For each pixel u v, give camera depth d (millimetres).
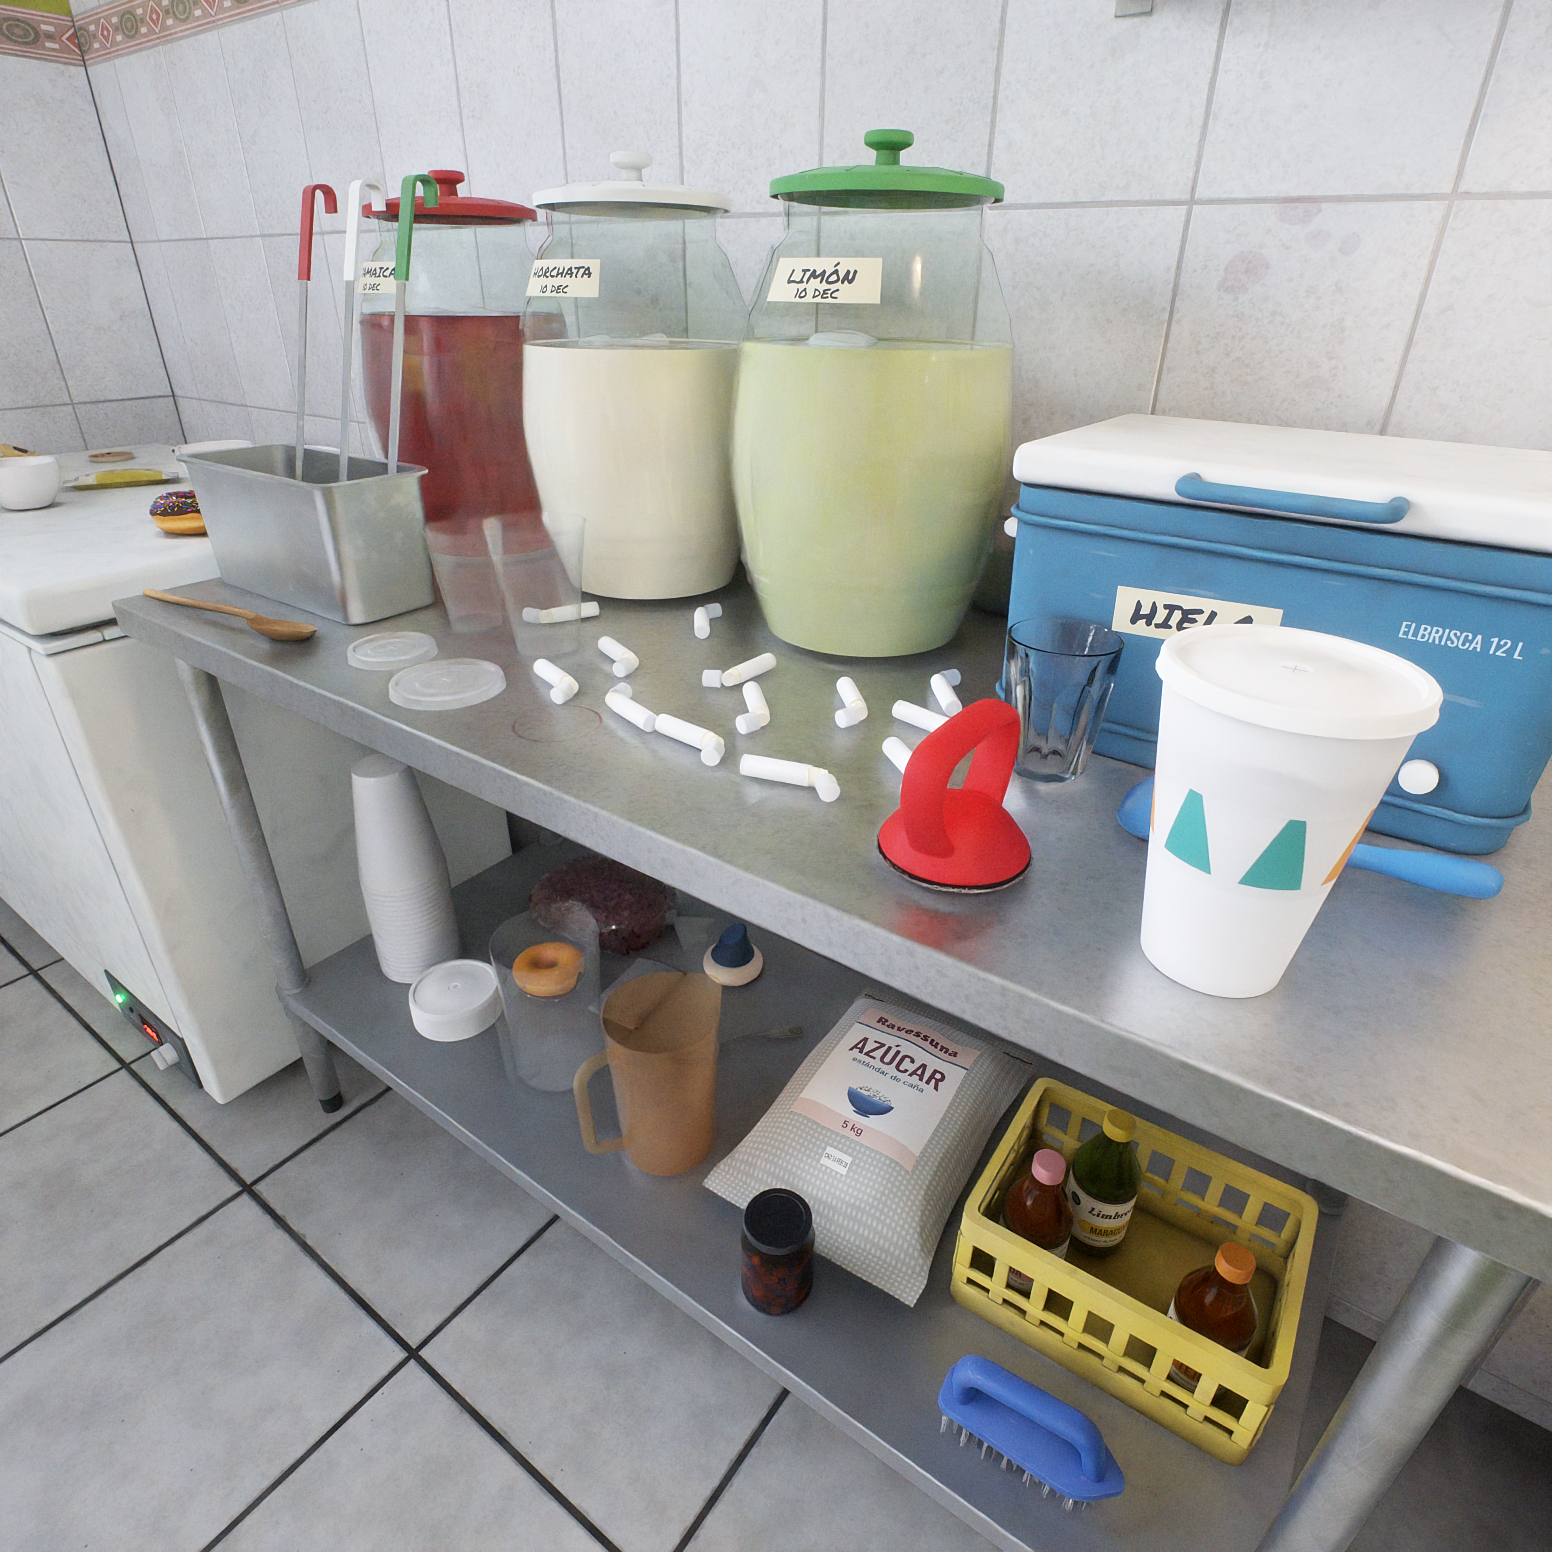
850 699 780
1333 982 490
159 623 981
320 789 1376
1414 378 762
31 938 1807
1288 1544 572
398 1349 1120
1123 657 679
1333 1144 412
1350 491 555
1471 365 738
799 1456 1024
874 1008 1187
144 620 1002
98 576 1066
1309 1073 432
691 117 1050
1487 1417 1066
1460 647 553
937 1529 964
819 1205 980
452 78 1228
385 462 1014
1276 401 826
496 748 723
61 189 1753
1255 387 832
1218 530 606
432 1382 1087
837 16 916
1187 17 757
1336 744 385
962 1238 883
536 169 1206
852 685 804
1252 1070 434
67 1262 1209
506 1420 1052
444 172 1048
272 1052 1437
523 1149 1084
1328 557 575
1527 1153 392
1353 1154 408
